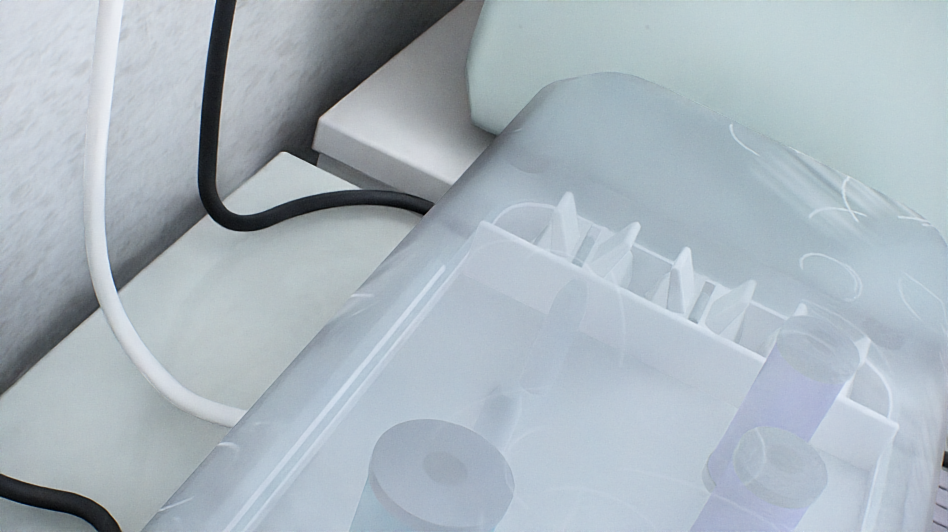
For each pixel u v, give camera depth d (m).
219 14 0.416
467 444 0.307
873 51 0.494
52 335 0.494
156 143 0.506
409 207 0.550
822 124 0.517
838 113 0.512
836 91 0.508
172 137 0.518
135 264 0.541
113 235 0.507
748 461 0.330
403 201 0.549
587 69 0.544
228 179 0.598
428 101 0.628
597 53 0.539
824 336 0.384
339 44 0.653
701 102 0.532
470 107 0.581
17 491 0.371
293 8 0.573
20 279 0.448
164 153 0.518
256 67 0.566
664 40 0.525
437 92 0.637
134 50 0.451
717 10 0.511
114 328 0.424
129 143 0.483
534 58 0.551
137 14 0.440
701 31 0.518
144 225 0.532
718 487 0.343
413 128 0.605
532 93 0.559
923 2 0.477
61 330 0.500
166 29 0.467
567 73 0.549
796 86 0.514
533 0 0.538
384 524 0.294
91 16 0.411
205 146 0.448
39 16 0.381
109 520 0.376
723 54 0.519
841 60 0.501
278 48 0.579
